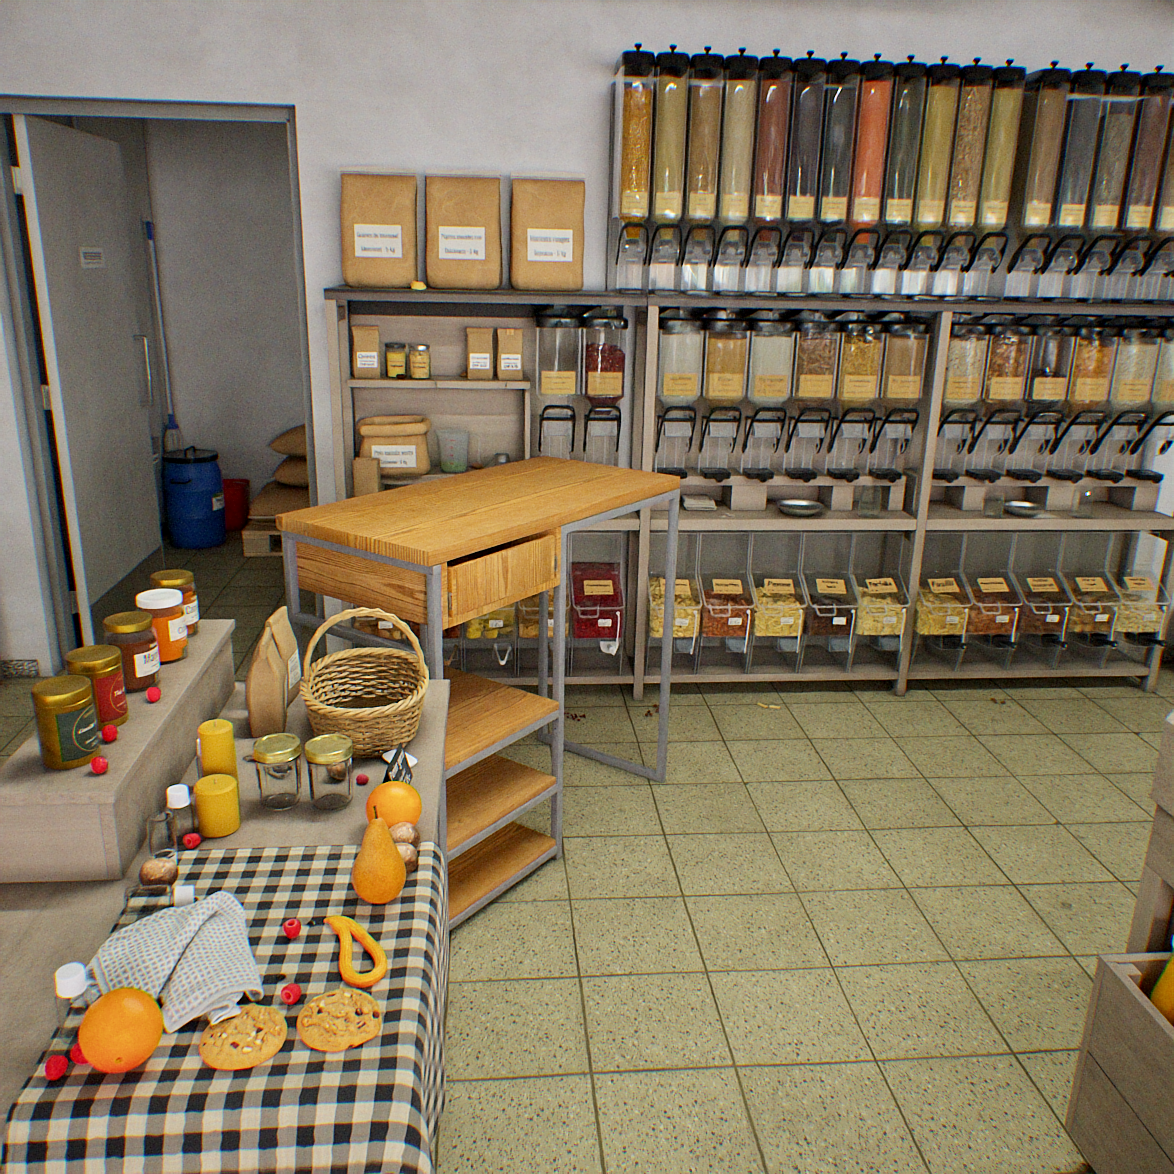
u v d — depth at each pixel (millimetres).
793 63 3338
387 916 1341
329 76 3447
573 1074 2101
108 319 4319
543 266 3457
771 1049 2180
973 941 2545
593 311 3624
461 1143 1932
